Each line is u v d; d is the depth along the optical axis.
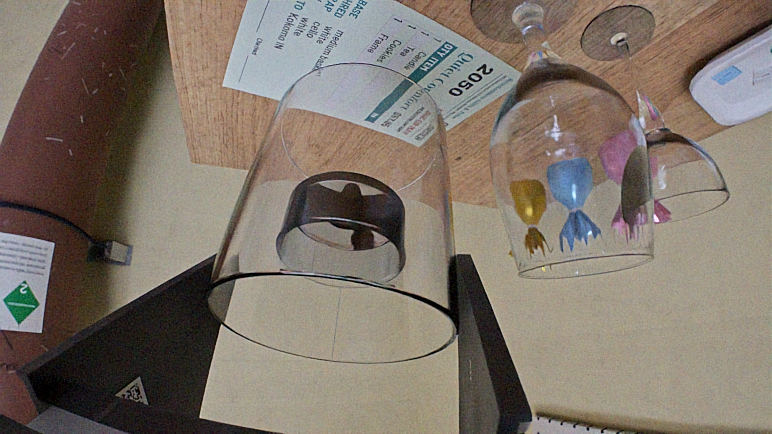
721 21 0.174
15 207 0.423
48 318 0.450
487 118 0.326
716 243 0.317
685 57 0.215
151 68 0.823
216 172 0.841
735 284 0.291
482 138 0.363
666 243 0.377
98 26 0.562
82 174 0.542
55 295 0.470
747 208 0.285
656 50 0.214
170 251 0.747
